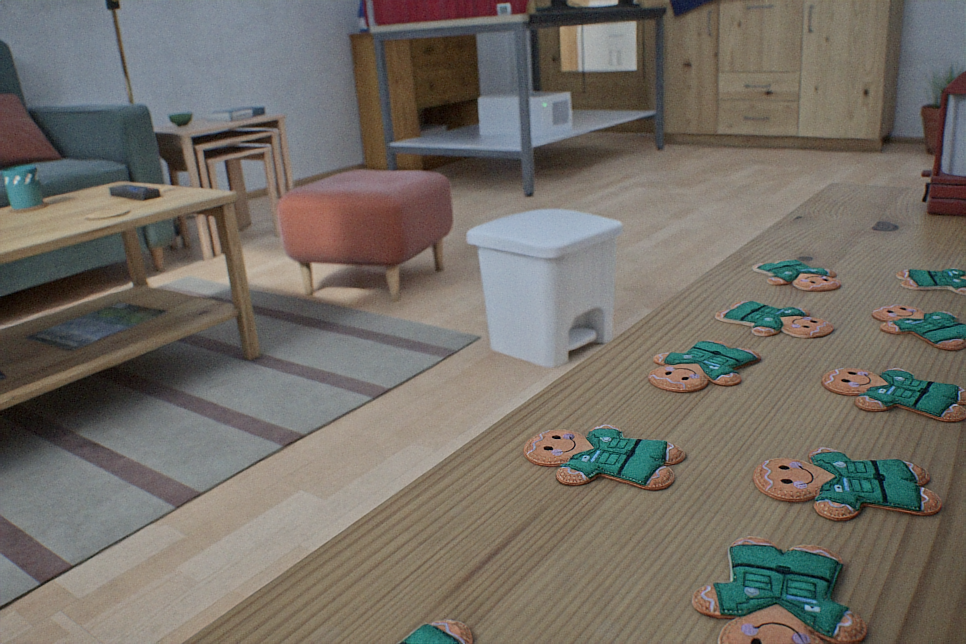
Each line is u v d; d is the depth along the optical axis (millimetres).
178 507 1463
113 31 3543
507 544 432
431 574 413
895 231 952
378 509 473
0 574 1287
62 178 2610
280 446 1647
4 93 3026
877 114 4233
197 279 2869
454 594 397
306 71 4469
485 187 4121
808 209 1081
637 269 2632
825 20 4233
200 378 2011
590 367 643
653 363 642
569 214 2018
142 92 3706
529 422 563
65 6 3352
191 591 1232
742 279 822
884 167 3954
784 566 387
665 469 484
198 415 1810
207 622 1163
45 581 1267
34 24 3261
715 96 4727
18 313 2664
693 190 3719
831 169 3984
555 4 3804
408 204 2407
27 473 1605
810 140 4548
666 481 475
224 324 2386
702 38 4659
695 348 650
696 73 4749
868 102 4241
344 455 1607
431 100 4641
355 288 2652
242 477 1552
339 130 4739
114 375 2070
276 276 2853
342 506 1433
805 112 4453
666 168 4282
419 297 2516
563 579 402
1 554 1340
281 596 404
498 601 390
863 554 401
